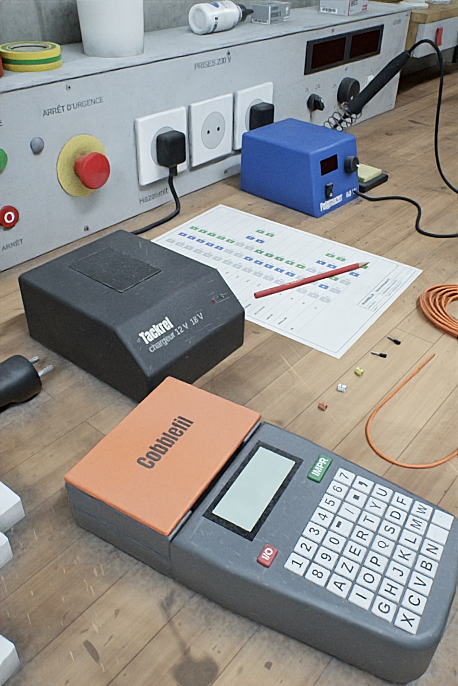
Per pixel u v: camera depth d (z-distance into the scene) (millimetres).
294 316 609
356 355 558
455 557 335
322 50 966
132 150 742
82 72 642
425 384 527
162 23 864
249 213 811
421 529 348
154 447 393
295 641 339
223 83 822
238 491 369
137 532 358
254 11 919
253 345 567
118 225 771
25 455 448
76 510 387
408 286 663
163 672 324
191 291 519
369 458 454
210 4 822
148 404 427
